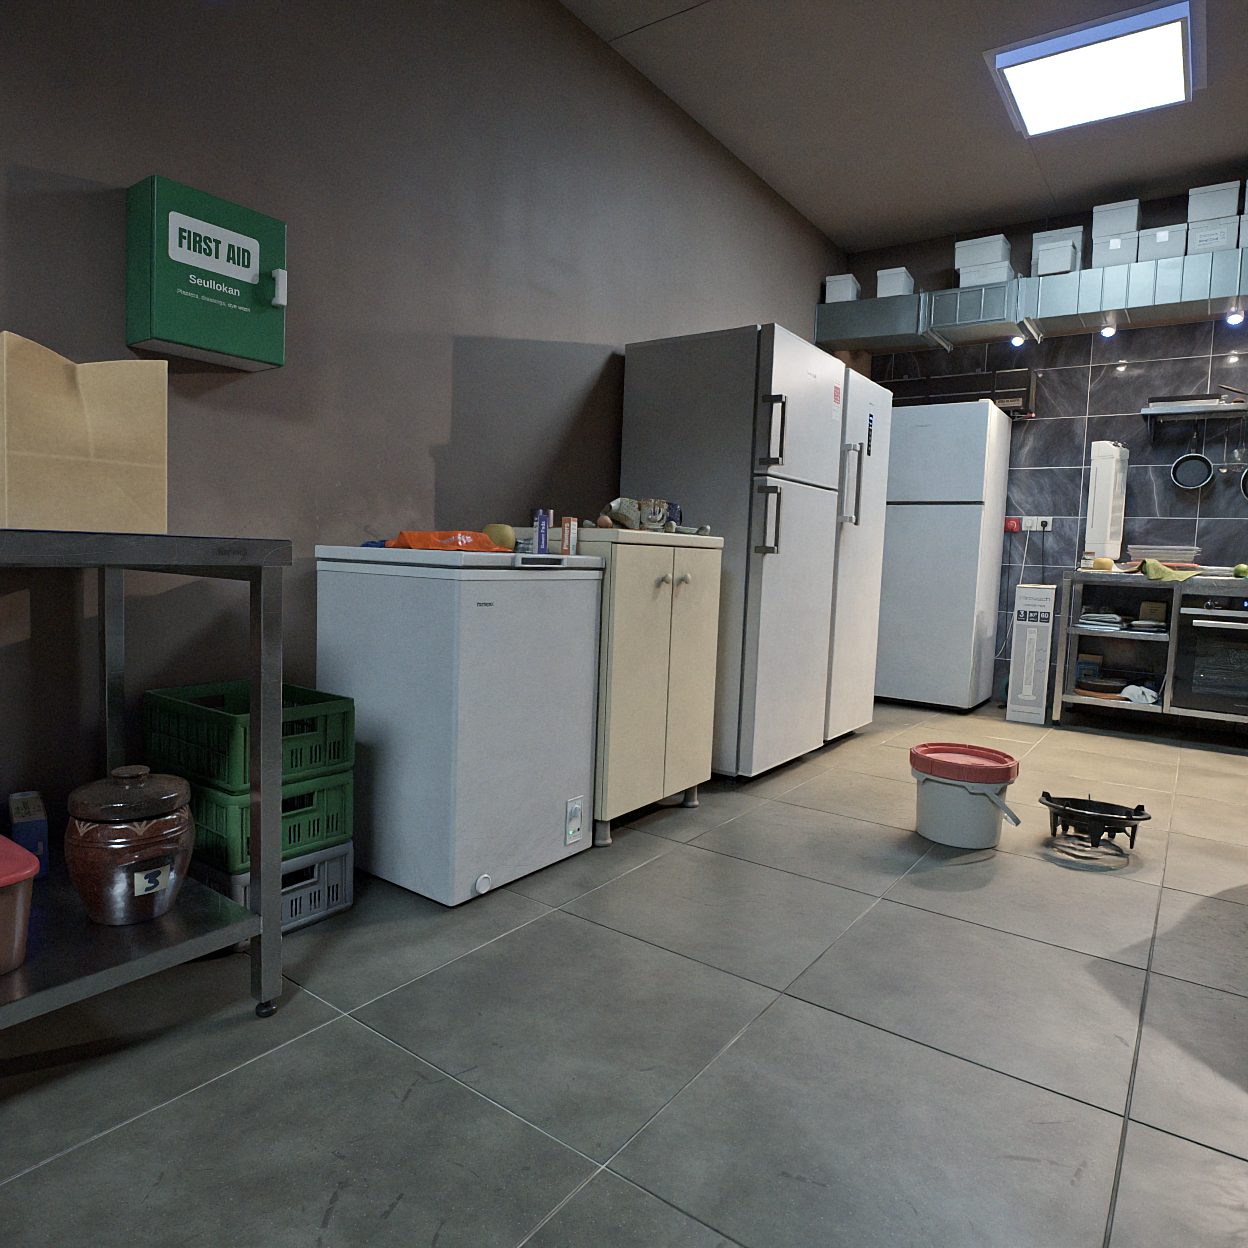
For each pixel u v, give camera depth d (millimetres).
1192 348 4581
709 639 2777
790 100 3457
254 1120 1204
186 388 1950
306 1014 1487
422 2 2408
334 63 2193
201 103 1920
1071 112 3349
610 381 3296
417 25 2401
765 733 3103
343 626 2133
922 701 4886
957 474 4715
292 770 1767
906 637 4927
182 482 1960
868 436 3784
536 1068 1360
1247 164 3784
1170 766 3674
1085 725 4589
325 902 1859
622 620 2355
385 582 2024
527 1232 1025
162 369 1294
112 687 1801
